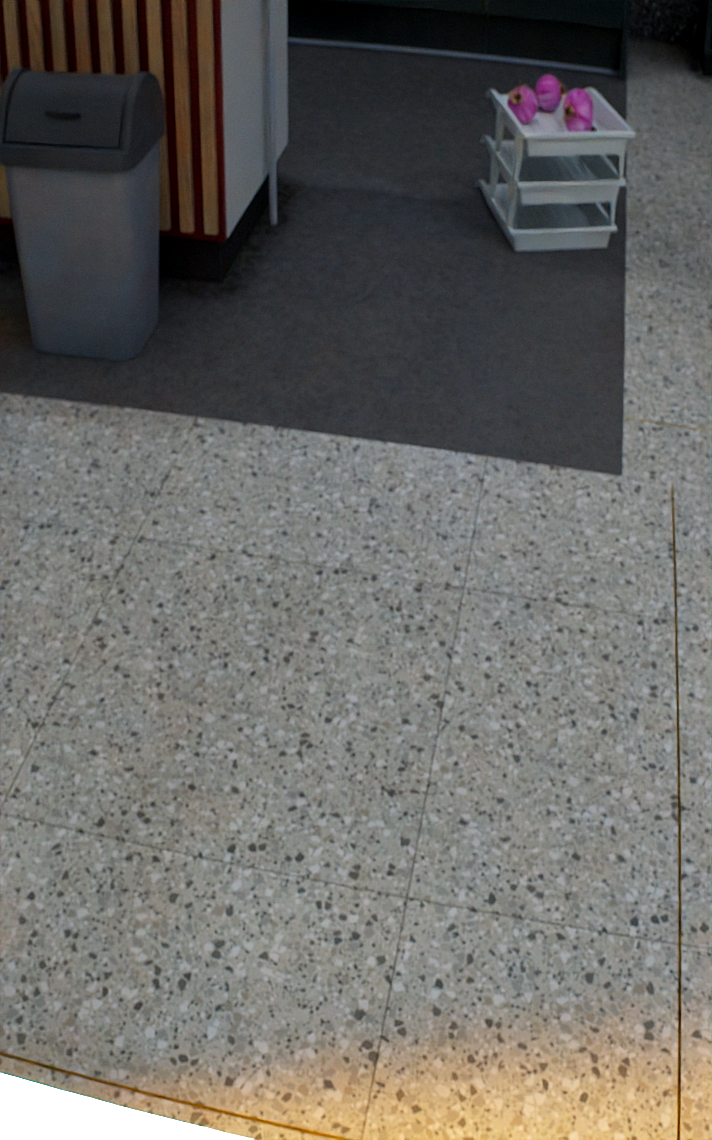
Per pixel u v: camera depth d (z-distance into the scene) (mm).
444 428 2505
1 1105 397
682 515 2300
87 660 1973
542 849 1705
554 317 2879
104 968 1544
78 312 2643
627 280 3043
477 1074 1445
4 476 2354
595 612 2086
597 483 2372
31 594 2092
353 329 2810
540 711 1908
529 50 4357
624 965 1562
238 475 2367
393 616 2069
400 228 3235
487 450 2448
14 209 2550
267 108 3138
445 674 1966
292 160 3591
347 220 3267
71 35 2726
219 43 2675
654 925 1609
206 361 2691
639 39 4697
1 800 1747
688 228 3305
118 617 2053
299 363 2690
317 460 2409
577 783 1797
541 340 2793
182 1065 1446
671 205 3421
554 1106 1414
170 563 2162
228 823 1730
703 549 2223
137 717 1880
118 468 2379
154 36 2672
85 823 1721
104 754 1821
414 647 2012
